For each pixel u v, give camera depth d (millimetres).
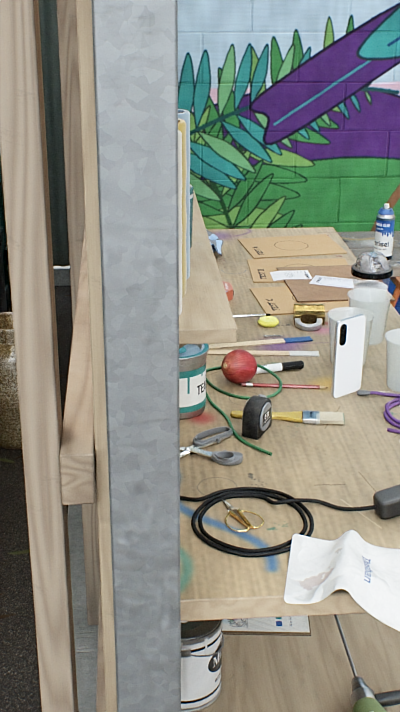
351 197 4304
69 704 1346
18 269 1105
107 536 1253
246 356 1997
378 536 1509
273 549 1469
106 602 1292
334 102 4140
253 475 1680
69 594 1310
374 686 2212
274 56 4050
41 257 1101
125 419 1081
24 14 1002
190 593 1376
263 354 2166
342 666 2273
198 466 1709
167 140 968
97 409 1184
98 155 969
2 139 1049
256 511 1574
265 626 2400
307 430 1836
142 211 993
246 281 2642
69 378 1390
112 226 997
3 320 3643
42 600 1277
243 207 4285
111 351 1049
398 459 1734
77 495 1204
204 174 4216
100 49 930
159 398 1074
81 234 2294
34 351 1144
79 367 1426
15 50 1015
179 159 1174
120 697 1228
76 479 1196
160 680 1222
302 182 4262
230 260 2816
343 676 2242
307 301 2476
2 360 3499
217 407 1912
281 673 2251
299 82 4102
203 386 1881
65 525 1268
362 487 1644
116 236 1001
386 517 1545
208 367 2107
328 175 4258
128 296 1027
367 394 1969
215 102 4104
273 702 2165
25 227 1087
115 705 1359
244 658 2298
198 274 1407
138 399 1073
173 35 930
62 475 1192
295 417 1865
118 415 1078
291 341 2235
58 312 5020
